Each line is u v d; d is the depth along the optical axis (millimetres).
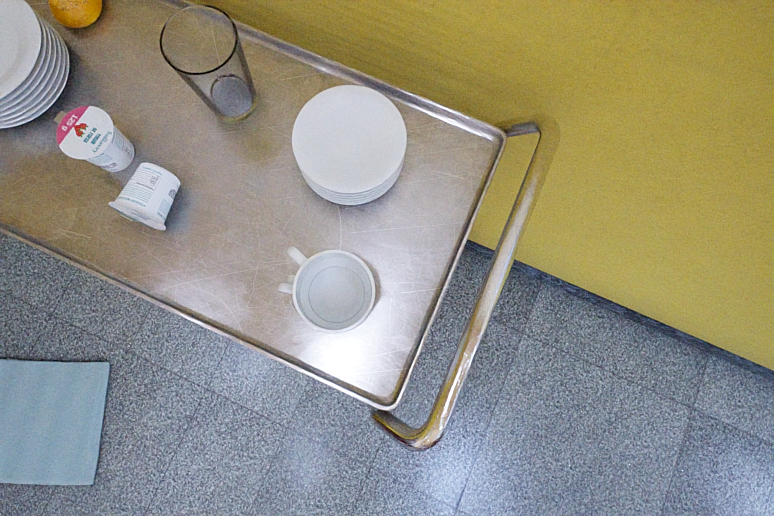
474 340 465
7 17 549
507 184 888
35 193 571
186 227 563
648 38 444
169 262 555
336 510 1308
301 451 1337
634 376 1378
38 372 1360
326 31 665
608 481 1323
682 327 1271
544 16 472
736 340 1178
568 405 1362
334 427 1350
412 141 584
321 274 469
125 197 505
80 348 1392
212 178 575
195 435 1345
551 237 1053
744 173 567
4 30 548
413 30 581
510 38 522
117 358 1386
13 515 1305
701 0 387
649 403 1364
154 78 600
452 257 555
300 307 428
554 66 534
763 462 1333
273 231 562
